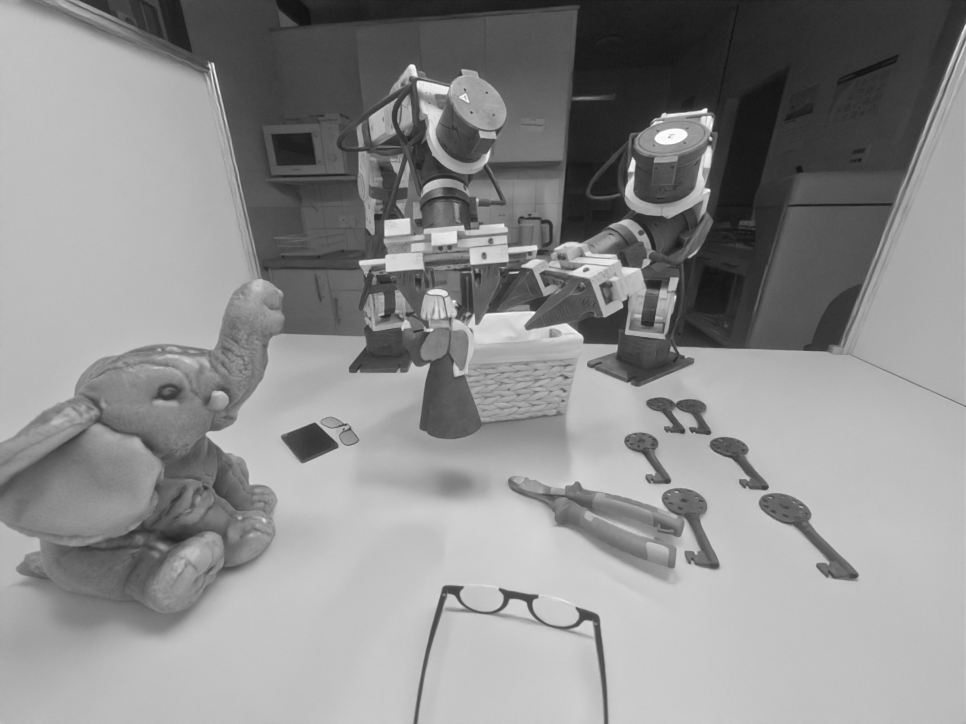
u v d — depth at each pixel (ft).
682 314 11.530
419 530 1.307
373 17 12.313
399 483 1.532
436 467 1.624
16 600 1.088
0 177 1.629
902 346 2.409
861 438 1.790
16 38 1.663
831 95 8.157
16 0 1.659
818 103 8.508
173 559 0.981
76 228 1.913
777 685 0.875
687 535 1.275
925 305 2.282
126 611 1.054
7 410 1.679
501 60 6.324
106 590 0.976
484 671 0.907
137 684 0.891
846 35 7.832
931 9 6.210
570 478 1.548
